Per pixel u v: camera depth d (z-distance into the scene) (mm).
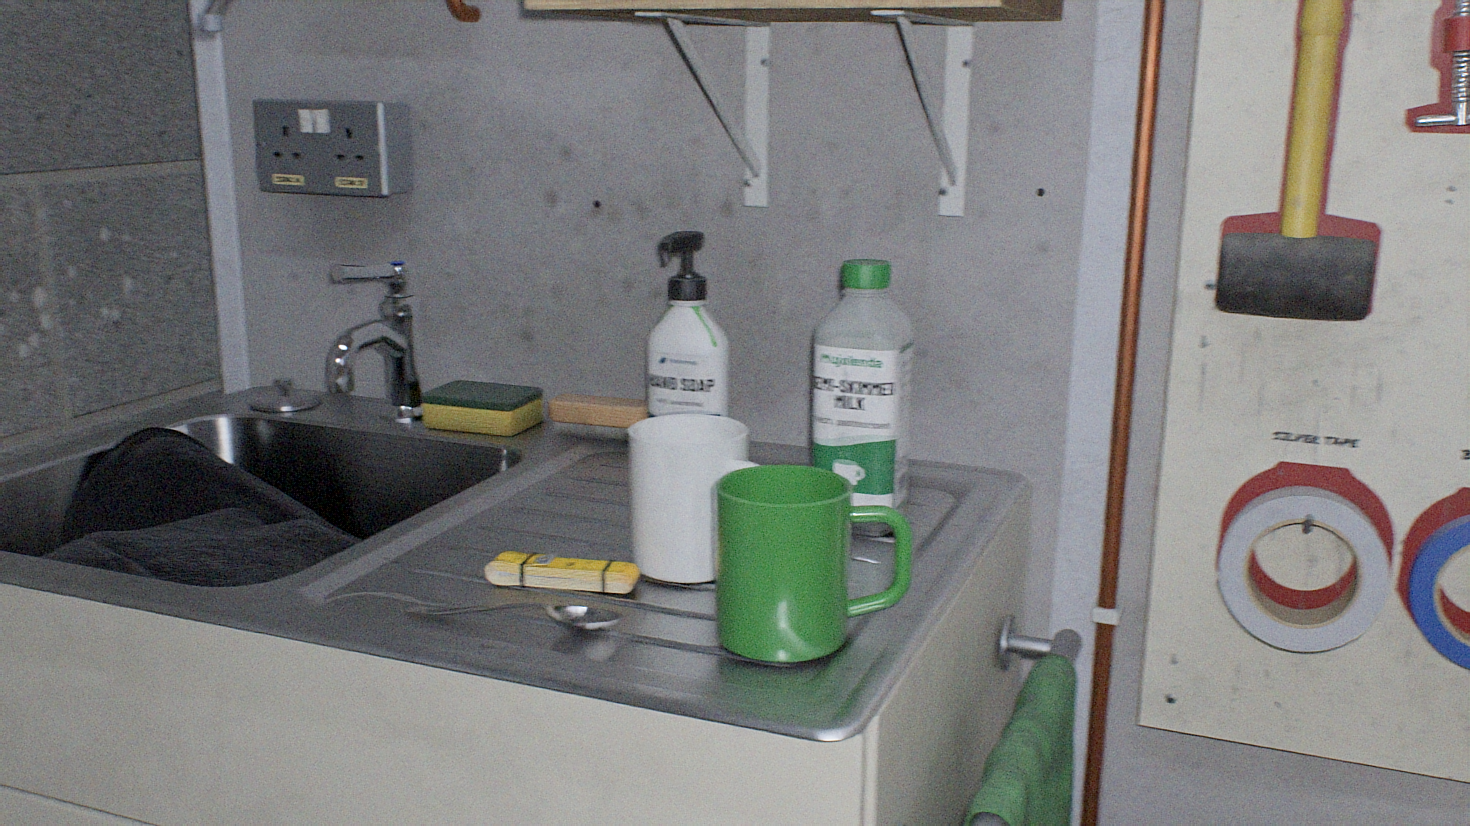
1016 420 1115
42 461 1120
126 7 1254
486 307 1278
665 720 729
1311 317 946
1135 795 1152
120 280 1279
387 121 1227
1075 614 1134
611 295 1227
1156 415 1072
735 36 1128
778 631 753
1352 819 1089
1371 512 1010
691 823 738
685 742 727
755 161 1134
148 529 1057
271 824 858
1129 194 1041
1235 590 997
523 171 1231
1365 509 1011
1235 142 986
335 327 1349
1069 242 1066
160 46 1296
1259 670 1068
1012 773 811
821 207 1135
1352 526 964
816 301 1155
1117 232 1050
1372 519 1011
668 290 1204
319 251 1335
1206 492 1052
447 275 1286
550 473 1121
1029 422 1111
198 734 863
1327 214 974
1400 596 1016
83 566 888
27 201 1176
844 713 693
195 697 856
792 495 811
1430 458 987
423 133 1260
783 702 707
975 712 974
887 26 1080
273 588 854
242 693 840
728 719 690
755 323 1181
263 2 1292
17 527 1089
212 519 1120
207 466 1184
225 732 854
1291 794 1102
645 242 1202
